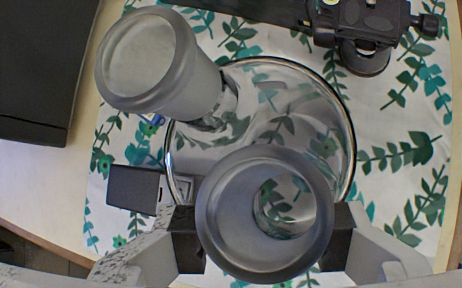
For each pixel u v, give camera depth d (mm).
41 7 295
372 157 283
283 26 314
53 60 331
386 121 281
